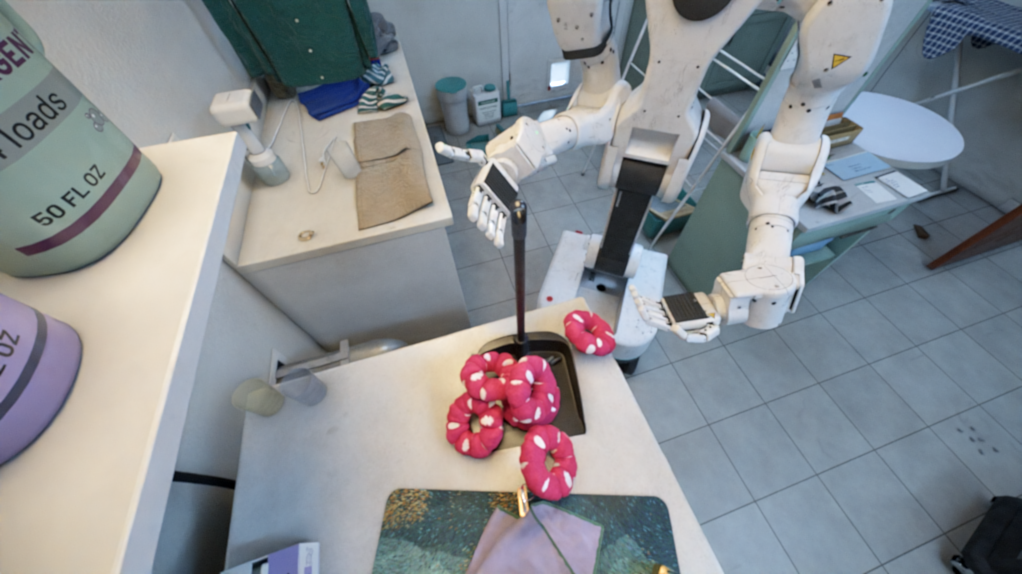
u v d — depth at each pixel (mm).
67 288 258
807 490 1406
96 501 179
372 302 1264
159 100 855
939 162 1477
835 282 1986
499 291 1989
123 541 169
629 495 573
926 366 1694
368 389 685
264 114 1397
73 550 167
